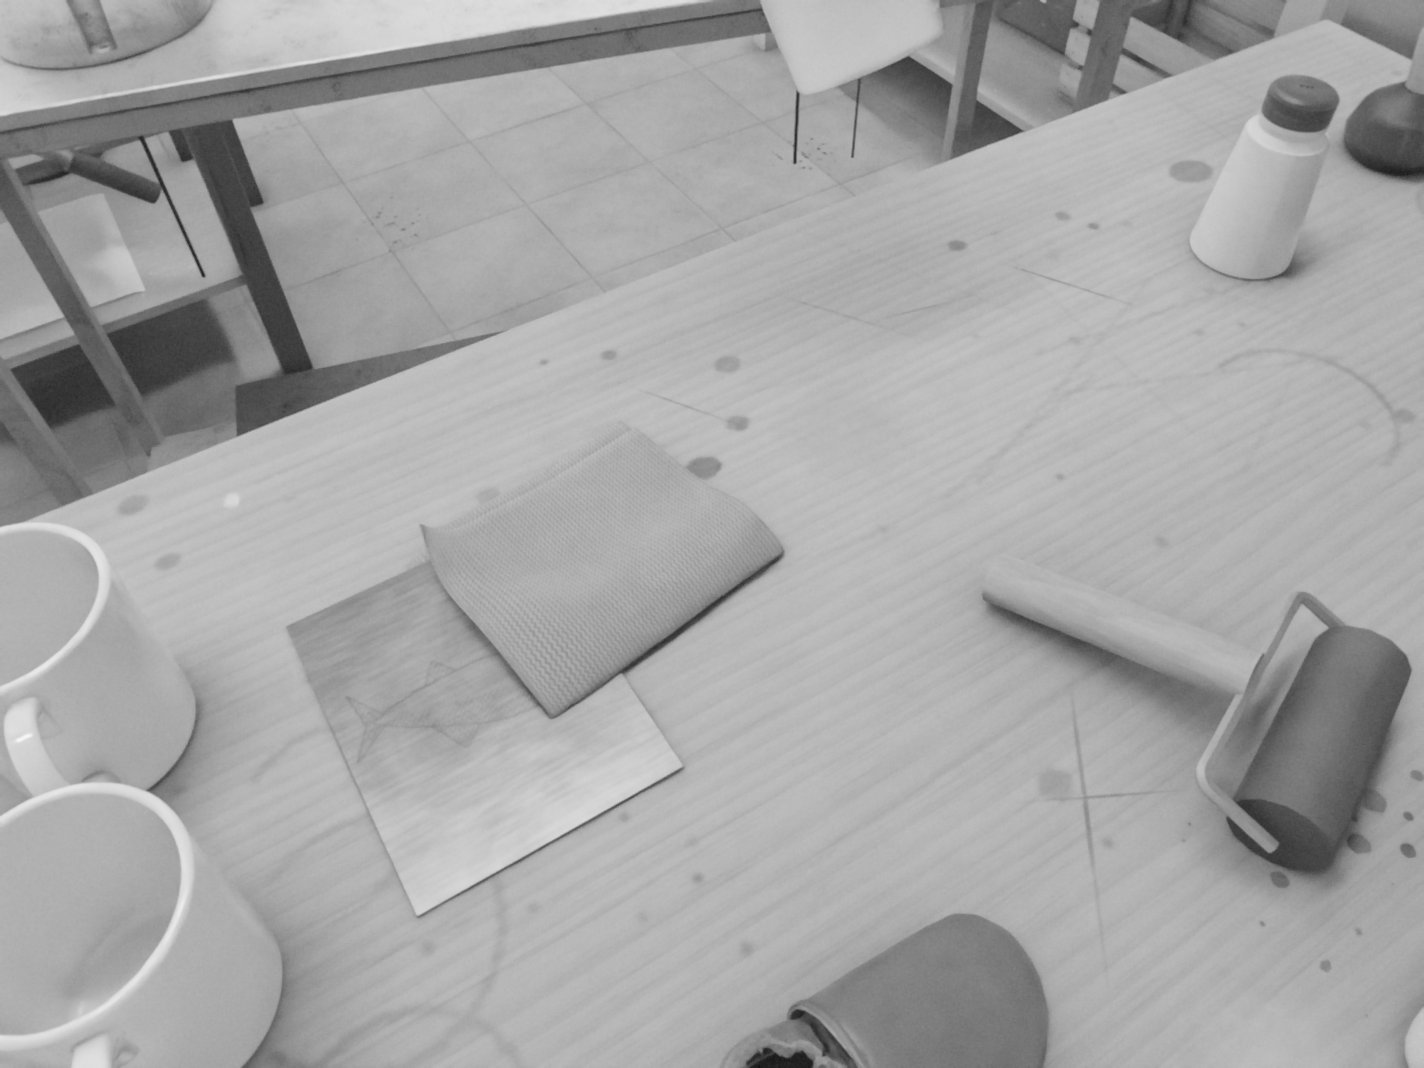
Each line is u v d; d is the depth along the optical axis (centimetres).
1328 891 41.6
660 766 45.1
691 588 49.7
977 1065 34.8
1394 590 50.7
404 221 224.4
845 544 52.8
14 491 177.5
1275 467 55.8
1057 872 42.2
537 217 224.6
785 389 59.8
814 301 64.7
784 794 44.5
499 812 43.9
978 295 64.9
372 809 44.1
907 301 64.6
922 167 234.9
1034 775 44.9
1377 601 50.3
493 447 57.3
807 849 43.0
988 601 49.6
